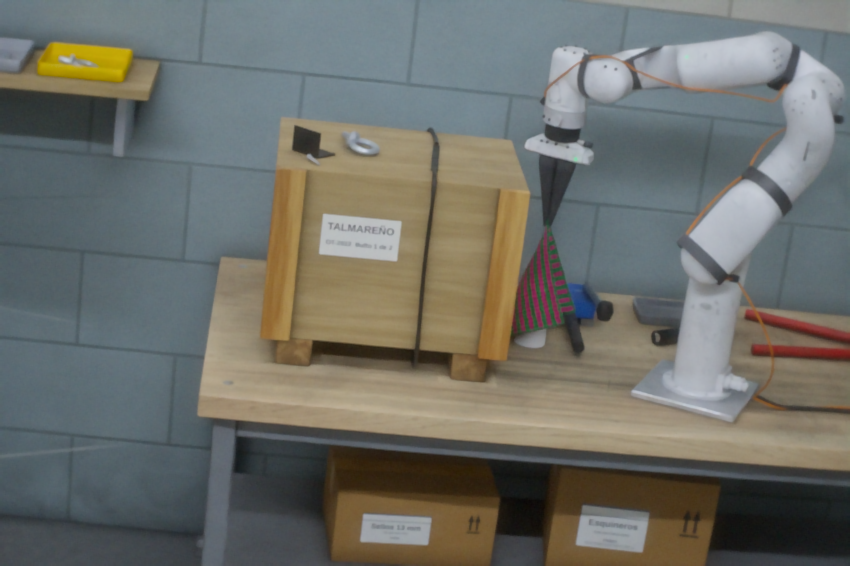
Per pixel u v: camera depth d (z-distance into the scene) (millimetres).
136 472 3874
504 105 3663
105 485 3880
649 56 3293
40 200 3673
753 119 3700
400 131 3421
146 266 3730
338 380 3198
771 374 3186
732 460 3161
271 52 3604
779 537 3812
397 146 3321
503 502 3825
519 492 3936
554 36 3624
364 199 3146
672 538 3524
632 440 3138
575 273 3784
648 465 3208
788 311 3825
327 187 3135
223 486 3168
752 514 3985
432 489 3495
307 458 3884
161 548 3851
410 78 3636
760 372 3473
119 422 3835
